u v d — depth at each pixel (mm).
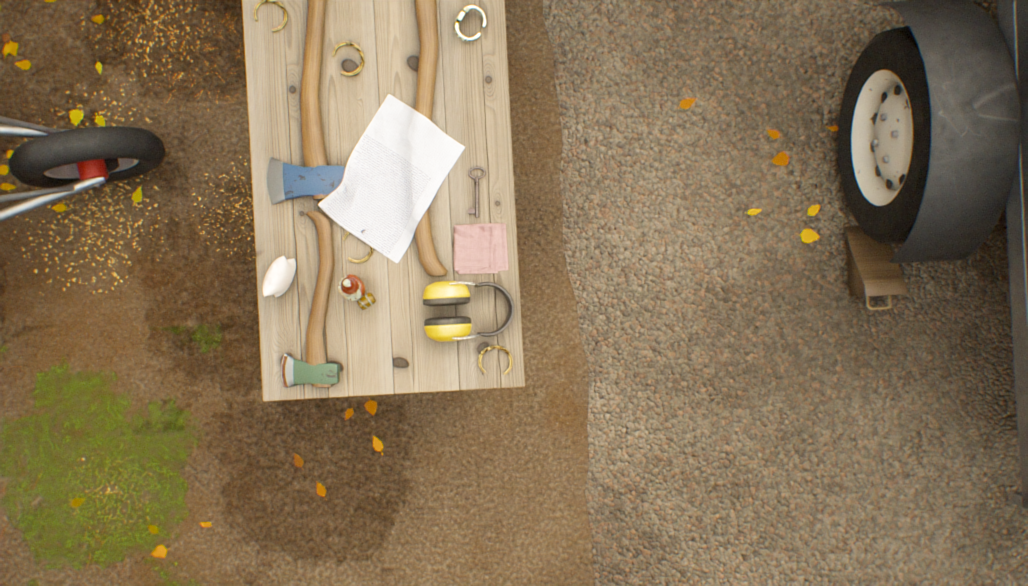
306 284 1918
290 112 1926
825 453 2566
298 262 1919
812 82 2590
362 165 1922
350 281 1787
